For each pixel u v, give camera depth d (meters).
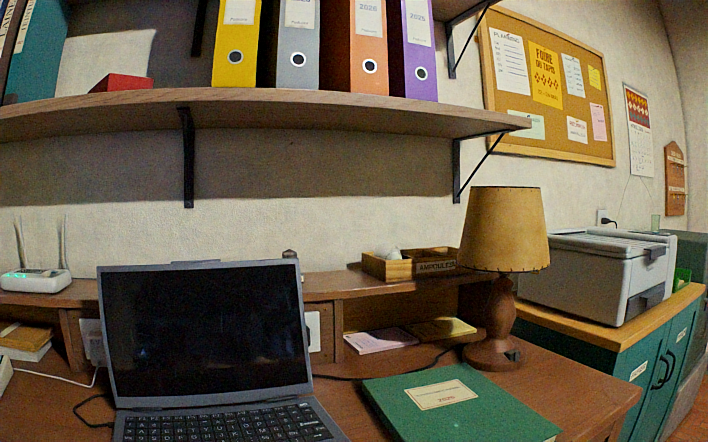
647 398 0.753
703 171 1.581
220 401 0.528
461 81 1.031
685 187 1.696
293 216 0.896
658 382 0.768
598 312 0.737
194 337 0.535
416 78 0.689
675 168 1.573
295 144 0.887
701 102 1.513
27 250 0.672
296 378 0.582
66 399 0.461
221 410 0.514
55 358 0.599
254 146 0.856
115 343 0.481
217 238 0.840
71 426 0.391
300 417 0.511
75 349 0.572
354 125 0.843
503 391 0.548
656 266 0.736
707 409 1.036
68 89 0.687
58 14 0.563
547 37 1.142
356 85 0.651
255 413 0.514
